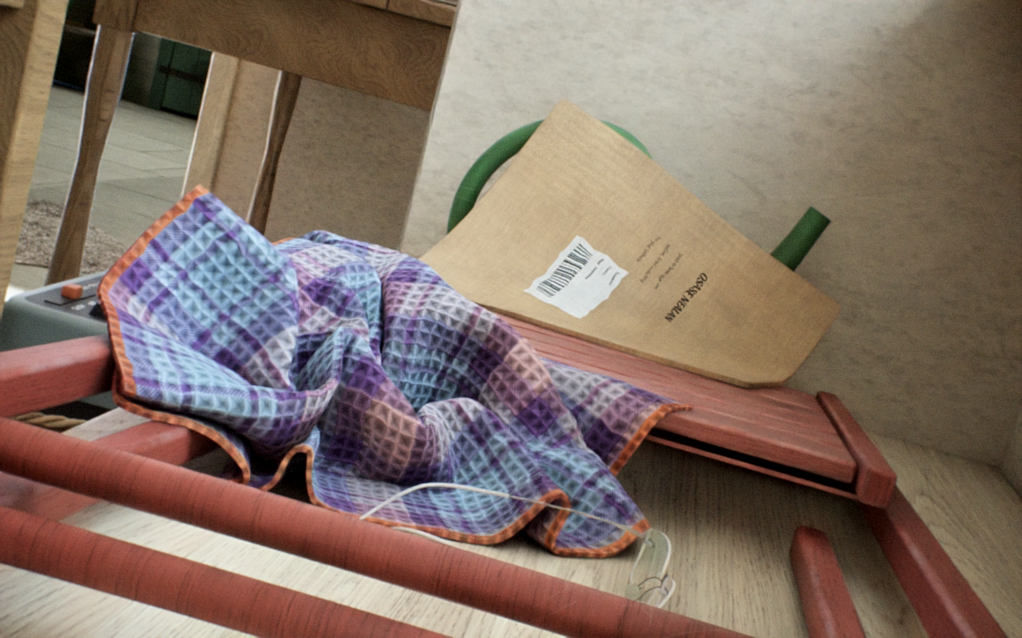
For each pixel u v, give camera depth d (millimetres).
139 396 704
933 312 1383
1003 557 1043
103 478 535
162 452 685
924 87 1363
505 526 776
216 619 514
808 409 1095
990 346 1380
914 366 1390
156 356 728
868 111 1371
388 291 887
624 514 819
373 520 752
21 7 921
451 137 1420
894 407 1397
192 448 728
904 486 1188
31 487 556
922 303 1383
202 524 534
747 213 1394
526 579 524
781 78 1377
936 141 1367
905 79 1364
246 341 806
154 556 519
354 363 812
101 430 795
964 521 1122
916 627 829
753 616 771
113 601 588
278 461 782
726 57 1381
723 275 1274
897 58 1363
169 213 797
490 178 1420
